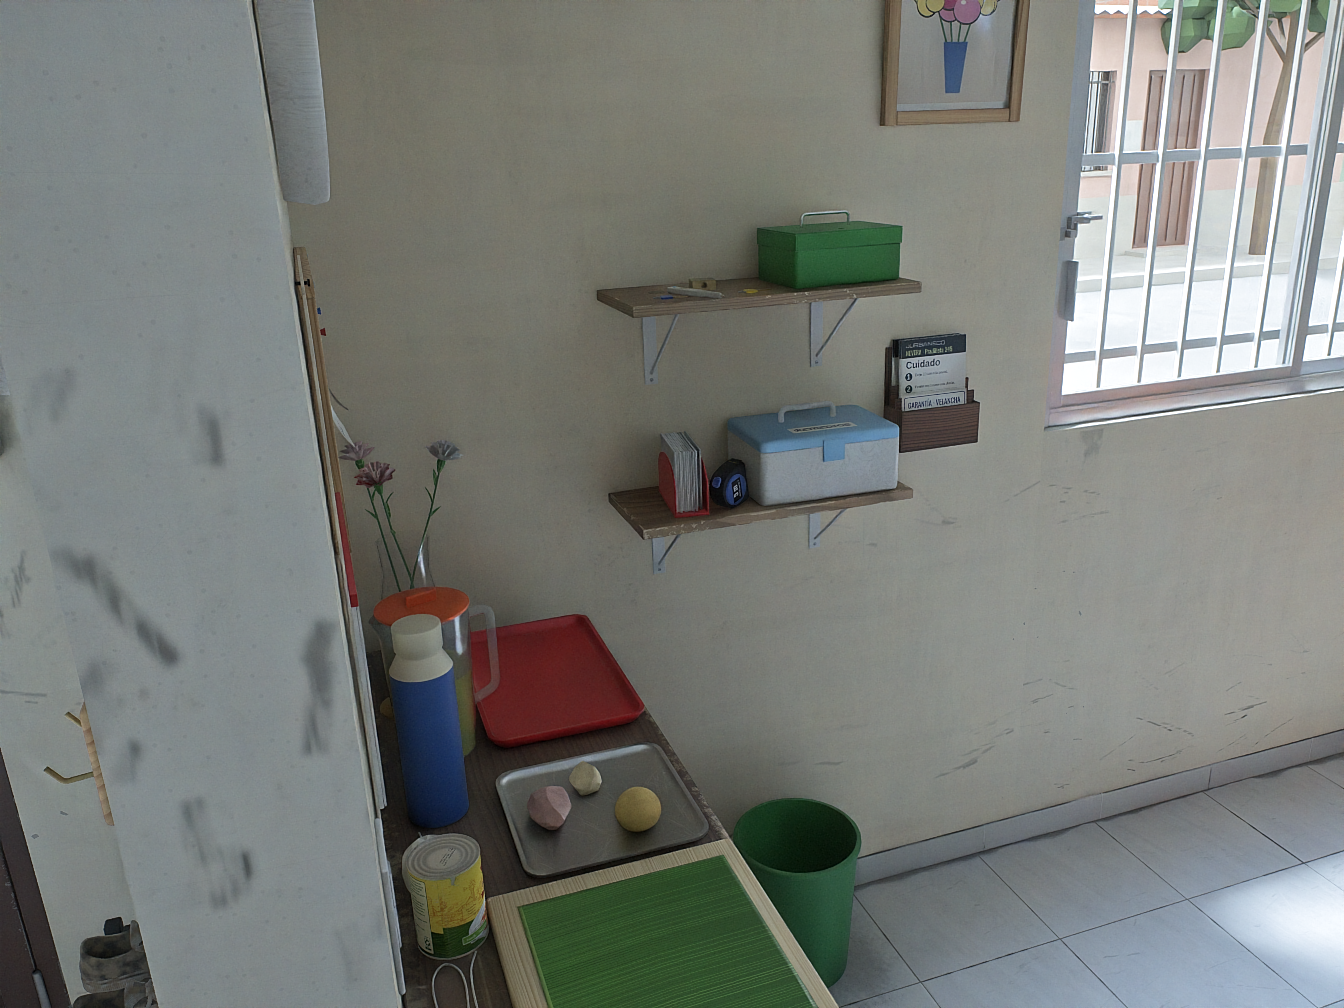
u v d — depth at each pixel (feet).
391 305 5.605
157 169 1.500
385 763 4.852
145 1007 4.405
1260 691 8.774
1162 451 7.653
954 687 7.672
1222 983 6.902
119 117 1.467
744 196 6.061
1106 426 7.417
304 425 1.670
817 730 7.379
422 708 4.196
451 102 5.406
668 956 3.569
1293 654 8.771
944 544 7.260
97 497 1.602
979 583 7.462
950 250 6.600
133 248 1.520
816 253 5.678
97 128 1.462
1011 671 7.806
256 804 1.831
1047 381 7.138
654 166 5.841
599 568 6.459
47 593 5.471
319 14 5.097
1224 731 8.775
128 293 1.535
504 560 6.241
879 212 6.366
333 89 5.212
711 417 6.405
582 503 6.296
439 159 5.468
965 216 6.564
